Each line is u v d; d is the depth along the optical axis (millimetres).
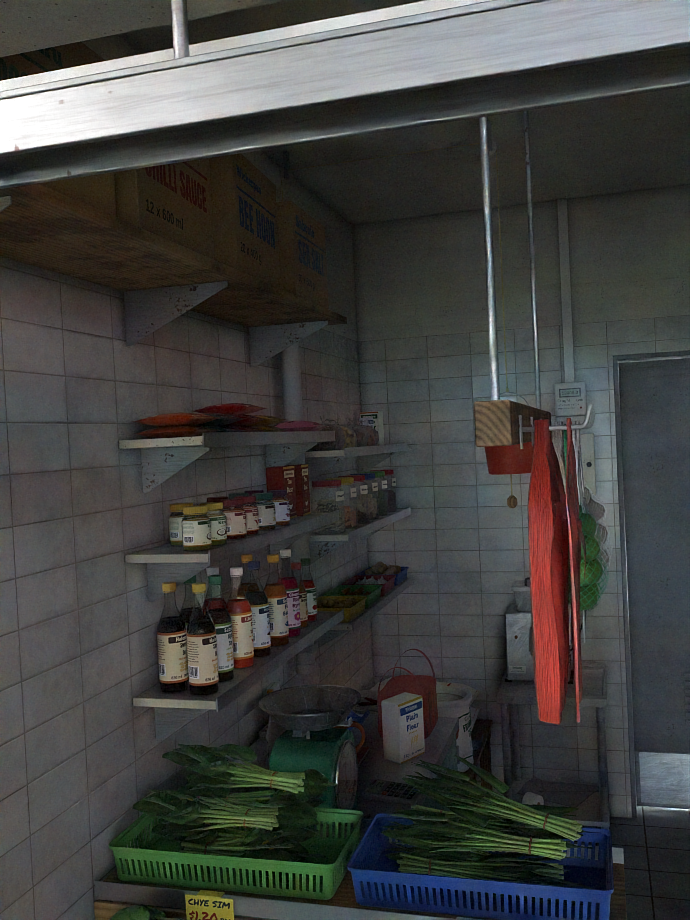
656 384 3909
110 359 2050
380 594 3585
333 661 3599
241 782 1791
